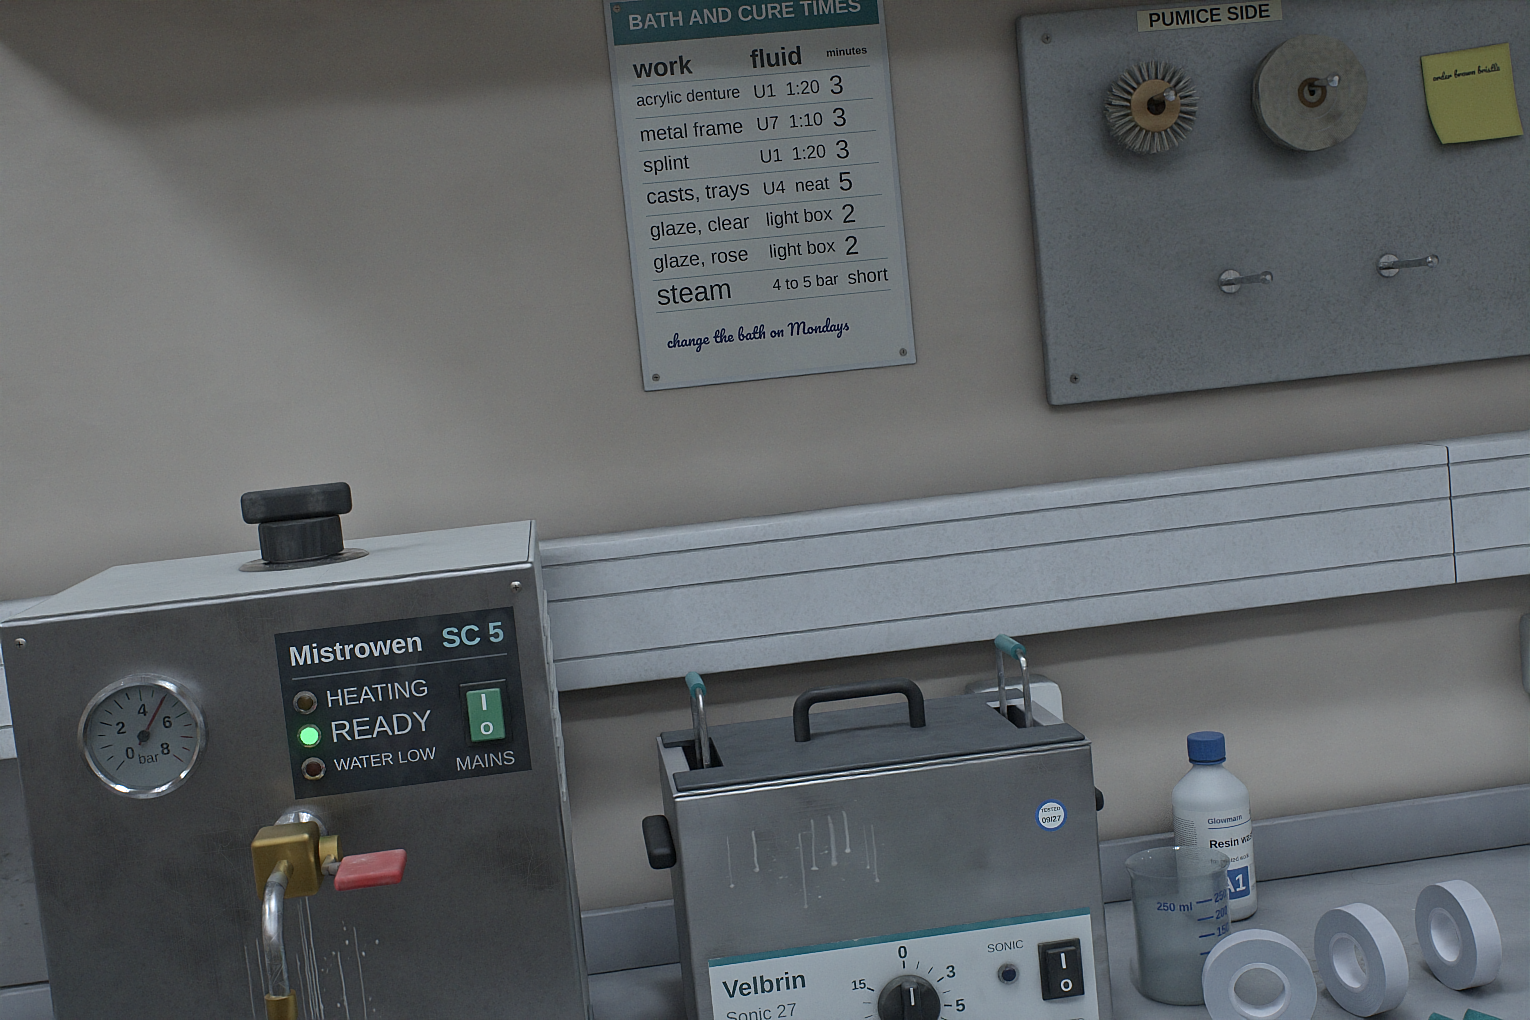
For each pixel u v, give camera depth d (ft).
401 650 3.483
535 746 3.531
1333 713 4.962
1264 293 4.775
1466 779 5.025
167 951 3.479
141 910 3.467
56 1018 3.466
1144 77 4.687
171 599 3.480
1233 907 4.607
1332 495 4.701
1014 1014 3.813
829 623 4.569
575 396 4.640
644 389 4.652
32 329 4.465
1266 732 4.943
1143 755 4.906
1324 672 4.948
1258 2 4.705
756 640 4.550
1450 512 4.744
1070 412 4.800
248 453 4.553
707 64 4.597
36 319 4.464
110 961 3.468
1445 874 4.823
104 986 3.470
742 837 3.711
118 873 3.455
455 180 4.557
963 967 3.791
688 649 4.531
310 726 3.466
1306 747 4.961
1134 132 4.562
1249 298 4.772
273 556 3.870
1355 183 4.780
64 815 3.434
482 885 3.542
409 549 3.981
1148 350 4.751
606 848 4.750
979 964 3.794
